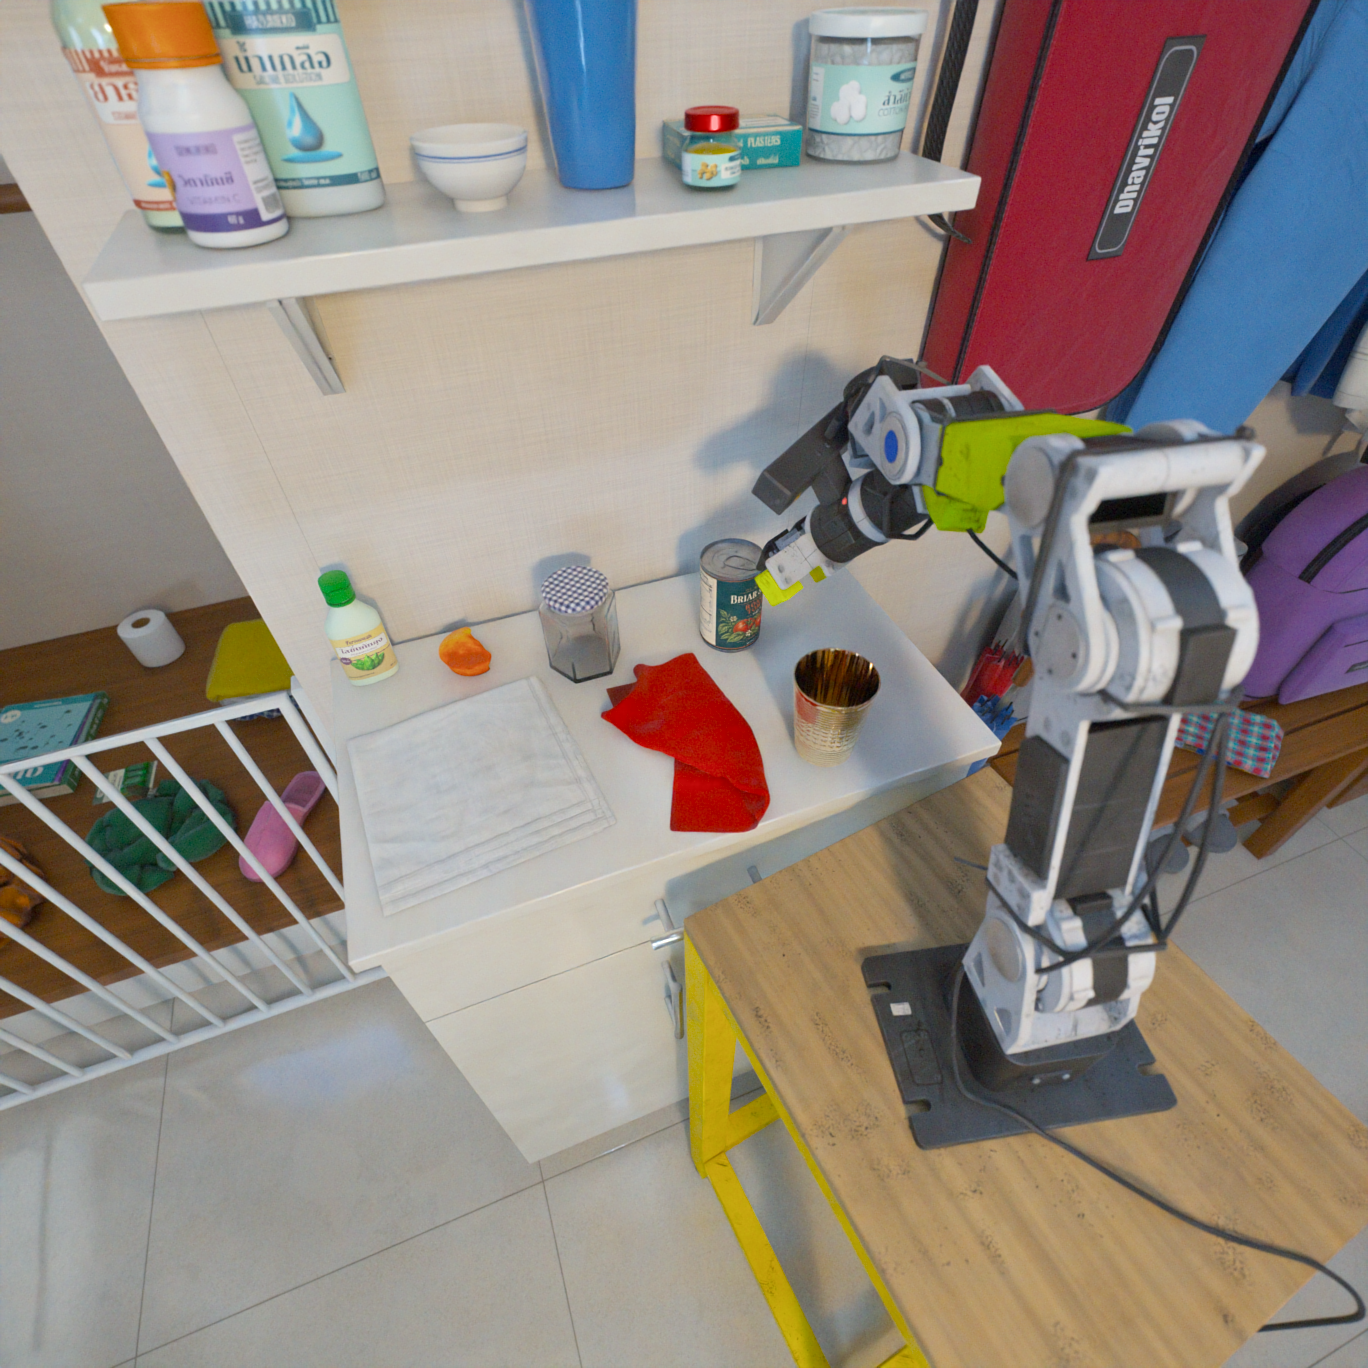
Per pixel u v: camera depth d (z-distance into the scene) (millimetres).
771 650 785
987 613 1188
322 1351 1047
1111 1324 416
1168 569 316
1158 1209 453
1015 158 611
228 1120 1253
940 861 622
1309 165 691
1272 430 1127
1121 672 319
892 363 535
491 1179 1188
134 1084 1295
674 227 474
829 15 502
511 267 457
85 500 1676
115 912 1333
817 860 625
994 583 1140
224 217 414
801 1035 526
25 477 1604
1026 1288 427
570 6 437
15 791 835
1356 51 638
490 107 531
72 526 1704
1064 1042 458
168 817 1423
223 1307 1082
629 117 492
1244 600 311
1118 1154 473
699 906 725
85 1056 1329
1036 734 388
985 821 649
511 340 645
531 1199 1168
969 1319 418
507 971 674
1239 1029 525
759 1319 1064
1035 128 598
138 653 1748
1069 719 359
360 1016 1370
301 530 693
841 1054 517
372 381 627
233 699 1609
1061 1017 460
